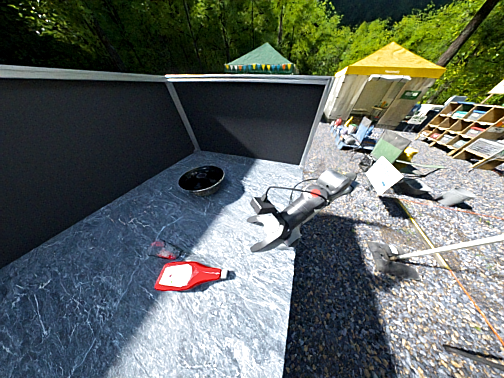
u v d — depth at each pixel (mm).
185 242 452
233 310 314
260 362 250
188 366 243
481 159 2579
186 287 320
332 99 5144
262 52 4667
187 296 333
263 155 933
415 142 3779
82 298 318
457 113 3007
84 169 484
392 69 3670
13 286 328
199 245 446
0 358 236
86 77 416
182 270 346
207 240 461
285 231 297
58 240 437
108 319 290
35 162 378
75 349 252
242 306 321
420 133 3898
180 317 300
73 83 408
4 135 324
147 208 570
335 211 1522
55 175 420
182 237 467
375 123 5194
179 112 815
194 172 683
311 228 1329
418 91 3842
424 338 716
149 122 668
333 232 1288
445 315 799
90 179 506
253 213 566
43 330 270
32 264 373
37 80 348
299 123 685
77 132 444
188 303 321
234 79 586
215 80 611
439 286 925
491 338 708
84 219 511
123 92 536
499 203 1686
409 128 5317
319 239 1236
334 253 1133
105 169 544
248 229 503
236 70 4654
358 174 2188
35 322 279
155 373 235
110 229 480
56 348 251
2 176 334
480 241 601
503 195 1826
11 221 361
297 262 1066
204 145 1025
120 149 578
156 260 401
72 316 291
